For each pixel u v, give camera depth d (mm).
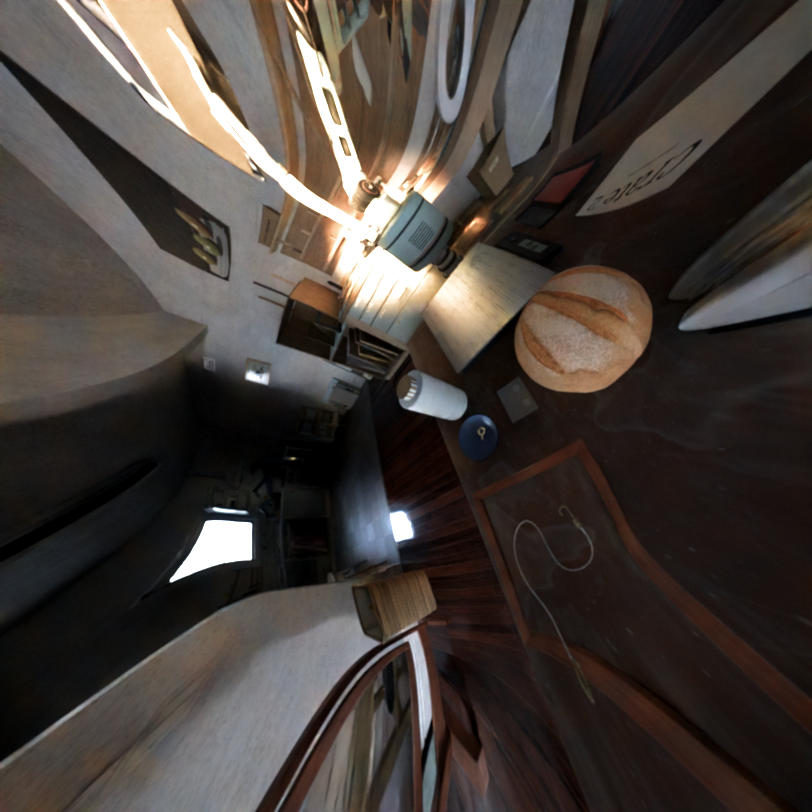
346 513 2585
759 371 123
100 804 553
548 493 233
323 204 579
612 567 146
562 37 1024
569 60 731
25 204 951
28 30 827
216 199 1000
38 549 1296
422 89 938
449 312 450
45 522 1181
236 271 1310
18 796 539
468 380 407
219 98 423
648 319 142
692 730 119
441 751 723
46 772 548
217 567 1847
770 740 110
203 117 433
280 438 3470
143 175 941
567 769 545
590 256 238
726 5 209
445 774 708
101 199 992
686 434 135
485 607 865
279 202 1074
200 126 438
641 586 130
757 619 114
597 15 703
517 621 194
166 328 1233
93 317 1063
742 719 113
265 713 645
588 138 270
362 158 1023
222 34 815
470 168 1216
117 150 911
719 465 123
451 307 448
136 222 1031
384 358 2202
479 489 331
